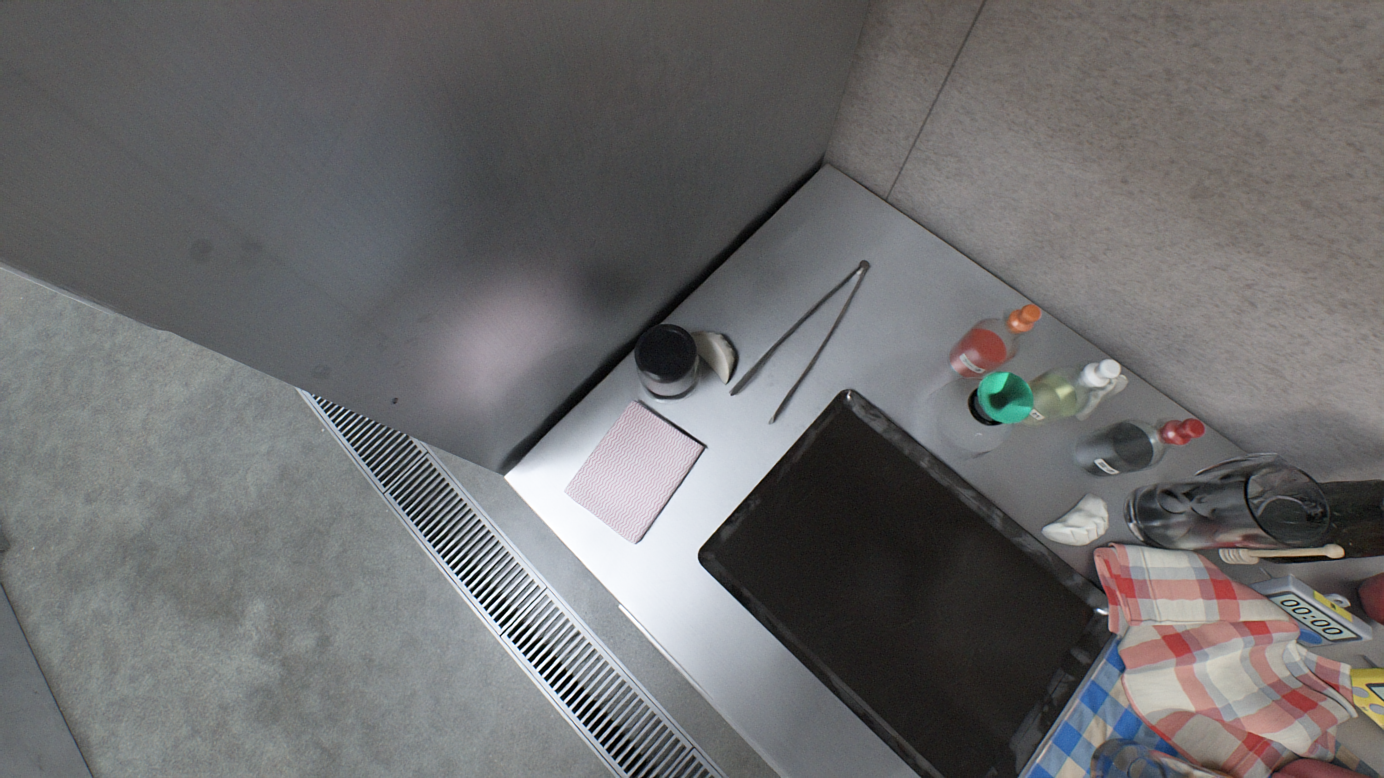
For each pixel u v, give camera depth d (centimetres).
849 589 54.9
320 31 19.8
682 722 120.0
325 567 136.2
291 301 26.7
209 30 17.3
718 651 53.9
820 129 65.8
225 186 20.8
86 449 151.3
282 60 19.5
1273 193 39.7
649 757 128.8
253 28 18.2
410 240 30.0
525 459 61.9
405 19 21.8
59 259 18.2
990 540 55.6
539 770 118.1
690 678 58.4
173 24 16.5
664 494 58.3
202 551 139.2
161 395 156.0
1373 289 39.1
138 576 137.7
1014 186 56.0
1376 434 46.2
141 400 155.8
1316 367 46.1
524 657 126.6
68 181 17.0
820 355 64.2
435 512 139.8
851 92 62.6
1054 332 63.5
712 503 59.0
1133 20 38.5
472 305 38.1
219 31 17.5
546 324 47.7
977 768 48.7
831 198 71.7
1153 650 48.3
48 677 129.9
